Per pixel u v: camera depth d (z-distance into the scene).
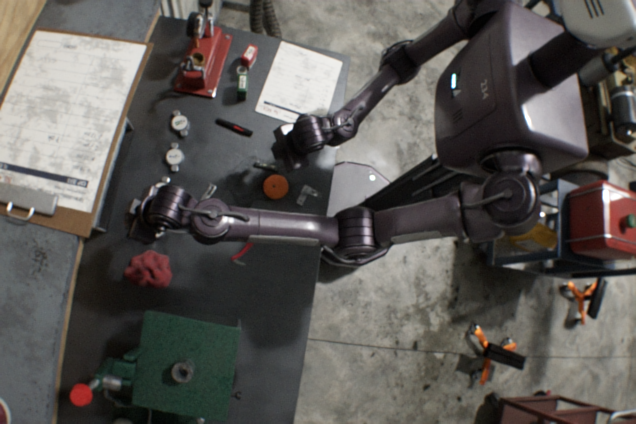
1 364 0.400
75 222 0.460
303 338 1.005
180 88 1.048
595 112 1.562
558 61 0.487
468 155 0.659
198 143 1.044
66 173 0.467
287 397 0.964
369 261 1.761
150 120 1.025
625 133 1.374
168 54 1.074
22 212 0.443
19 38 0.470
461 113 0.665
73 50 0.499
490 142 0.593
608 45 0.373
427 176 1.199
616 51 1.645
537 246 1.872
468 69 0.652
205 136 1.052
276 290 1.014
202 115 1.061
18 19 0.452
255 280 1.008
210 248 0.998
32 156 0.459
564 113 0.538
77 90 0.490
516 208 0.528
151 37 1.072
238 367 0.953
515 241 1.946
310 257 1.052
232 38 1.129
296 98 1.131
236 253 1.010
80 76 0.495
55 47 0.493
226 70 1.104
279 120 1.109
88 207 0.466
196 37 0.925
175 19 1.101
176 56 1.078
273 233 0.651
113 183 0.959
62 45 0.496
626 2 0.340
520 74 0.530
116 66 0.510
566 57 0.473
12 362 0.405
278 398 0.958
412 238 0.657
